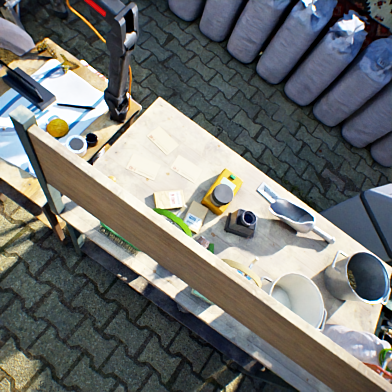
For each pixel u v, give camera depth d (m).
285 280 1.036
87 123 1.166
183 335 1.717
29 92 1.118
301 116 2.550
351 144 2.577
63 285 1.643
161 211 0.608
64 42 2.182
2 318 1.521
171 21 2.532
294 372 1.013
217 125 2.291
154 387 1.593
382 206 1.510
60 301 1.616
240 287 0.549
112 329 1.634
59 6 2.150
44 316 1.573
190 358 1.686
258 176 1.245
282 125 2.463
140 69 2.276
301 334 0.562
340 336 0.946
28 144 0.580
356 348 0.883
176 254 0.611
